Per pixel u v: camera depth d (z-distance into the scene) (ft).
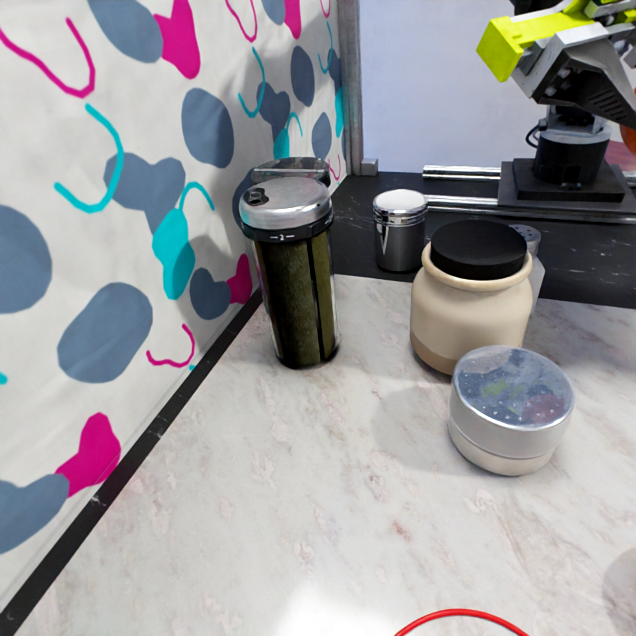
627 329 1.479
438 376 1.384
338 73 2.438
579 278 1.735
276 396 1.376
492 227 1.270
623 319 1.520
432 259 1.247
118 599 0.949
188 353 1.474
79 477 1.106
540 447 1.010
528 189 2.115
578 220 2.100
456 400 1.082
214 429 1.294
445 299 1.213
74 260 1.002
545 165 2.133
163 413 1.364
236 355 1.546
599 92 0.914
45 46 0.870
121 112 1.069
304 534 1.026
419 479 1.112
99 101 1.005
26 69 0.841
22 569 0.987
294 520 1.055
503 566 0.936
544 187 2.117
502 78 0.939
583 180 2.094
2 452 0.904
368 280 1.849
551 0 0.999
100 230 1.060
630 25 1.007
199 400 1.391
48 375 0.981
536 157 2.192
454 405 1.104
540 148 2.141
